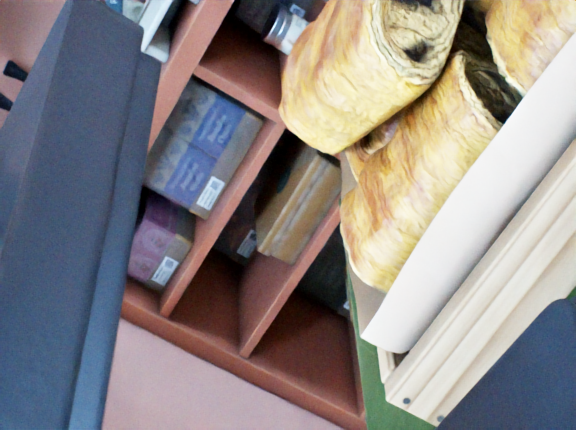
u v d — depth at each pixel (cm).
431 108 59.1
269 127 246.4
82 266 6.1
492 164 56.1
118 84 7.3
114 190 6.8
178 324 267.3
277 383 275.9
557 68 53.5
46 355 5.5
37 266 5.9
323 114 63.9
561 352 9.0
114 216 6.7
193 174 256.4
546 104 54.4
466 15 68.3
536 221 55.8
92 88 7.1
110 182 6.6
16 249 5.9
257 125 251.2
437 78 59.7
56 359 5.5
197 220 267.9
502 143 55.5
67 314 5.8
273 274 273.1
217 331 274.1
